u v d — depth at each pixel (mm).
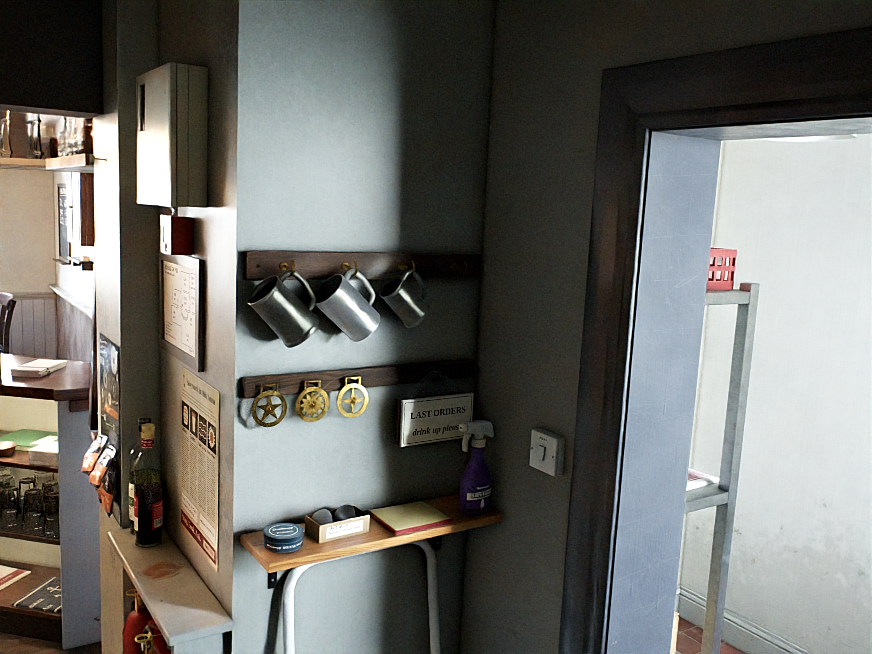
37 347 7645
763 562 3411
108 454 2215
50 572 3605
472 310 1980
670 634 1779
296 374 1726
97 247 2311
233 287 1652
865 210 2985
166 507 2177
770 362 3342
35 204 7450
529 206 1814
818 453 3181
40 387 3112
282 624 1820
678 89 1430
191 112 1722
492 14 1880
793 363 3255
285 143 1651
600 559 1653
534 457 1796
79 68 2118
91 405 2550
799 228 3208
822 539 3183
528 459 1855
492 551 1987
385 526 1799
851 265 3038
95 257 2342
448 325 1947
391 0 1733
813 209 3155
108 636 2422
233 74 1598
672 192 1565
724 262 1971
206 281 1800
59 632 3292
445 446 1998
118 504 2203
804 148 3176
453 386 1947
